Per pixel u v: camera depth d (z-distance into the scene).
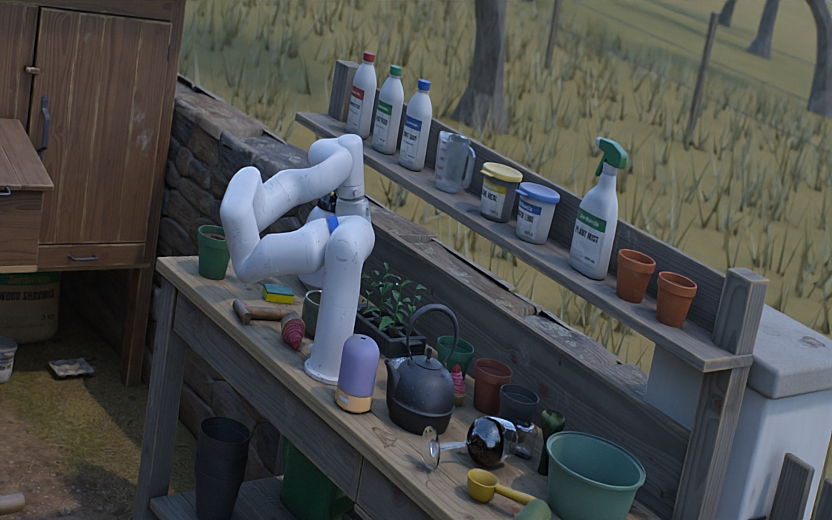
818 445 3.035
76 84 4.508
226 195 3.173
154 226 4.905
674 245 9.137
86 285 5.482
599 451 2.903
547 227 3.130
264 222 3.271
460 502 2.720
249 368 3.294
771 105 17.278
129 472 4.452
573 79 15.465
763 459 2.874
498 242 3.125
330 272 3.062
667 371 3.030
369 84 3.631
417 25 15.147
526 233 3.122
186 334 3.536
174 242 4.889
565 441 2.883
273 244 3.094
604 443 2.902
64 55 4.449
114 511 4.200
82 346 5.269
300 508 3.780
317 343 3.110
